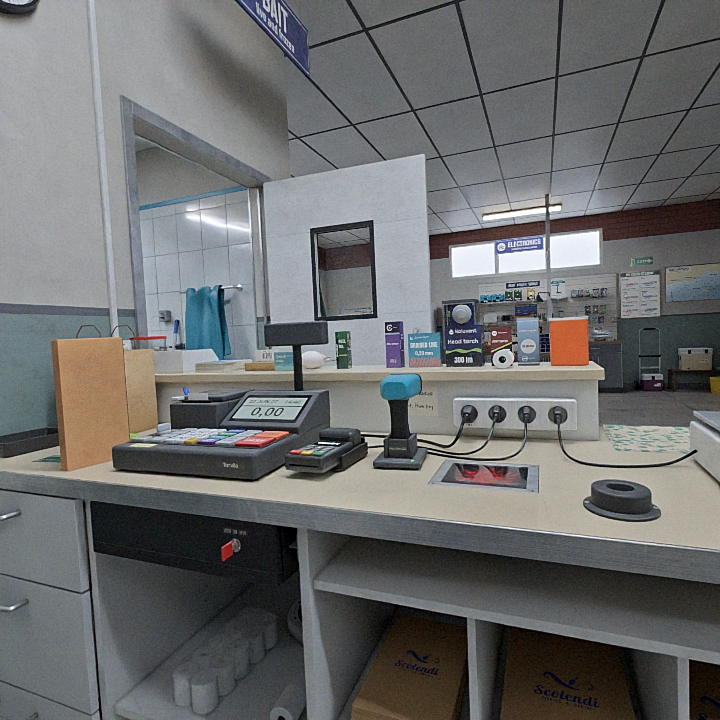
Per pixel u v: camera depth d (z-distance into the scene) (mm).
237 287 2807
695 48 3371
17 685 984
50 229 1420
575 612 609
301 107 3971
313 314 2453
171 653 1067
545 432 1018
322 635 748
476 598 651
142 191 3095
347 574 733
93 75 1560
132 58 1723
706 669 828
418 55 3305
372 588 689
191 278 2977
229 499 730
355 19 2900
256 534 715
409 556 783
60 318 1444
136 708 913
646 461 819
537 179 6170
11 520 953
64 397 919
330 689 771
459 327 1148
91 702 900
